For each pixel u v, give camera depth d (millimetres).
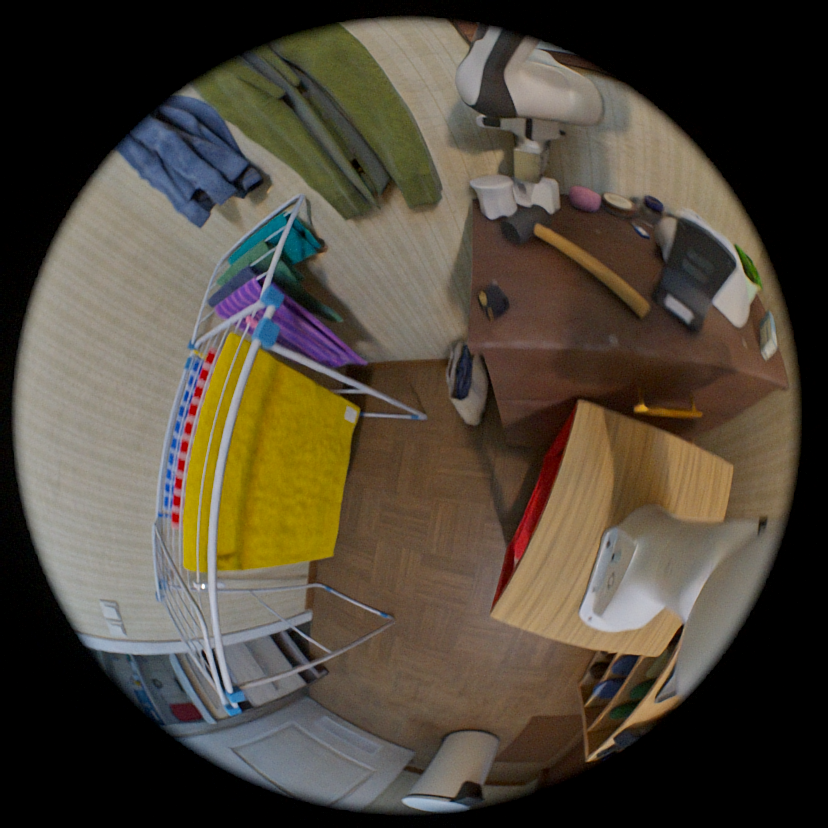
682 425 353
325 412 686
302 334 603
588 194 239
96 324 265
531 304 279
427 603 914
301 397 601
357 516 1184
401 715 684
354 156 240
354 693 828
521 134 170
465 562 916
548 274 279
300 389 595
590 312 241
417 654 831
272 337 377
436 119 222
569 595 274
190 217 279
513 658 664
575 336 244
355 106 141
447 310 827
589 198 242
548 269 281
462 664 737
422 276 686
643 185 171
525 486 915
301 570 1100
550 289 272
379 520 1131
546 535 327
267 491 507
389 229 528
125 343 387
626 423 314
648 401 318
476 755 300
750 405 135
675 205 149
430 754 461
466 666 726
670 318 183
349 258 645
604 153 163
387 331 1029
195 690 275
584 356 271
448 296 755
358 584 1068
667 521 177
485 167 312
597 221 261
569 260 270
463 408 869
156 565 411
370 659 895
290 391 567
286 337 618
